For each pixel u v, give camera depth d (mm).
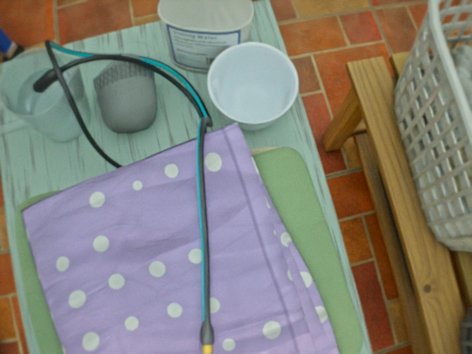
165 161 368
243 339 336
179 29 440
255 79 515
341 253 484
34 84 427
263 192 367
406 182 772
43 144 508
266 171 376
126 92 471
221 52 476
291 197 371
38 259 341
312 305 345
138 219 344
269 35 545
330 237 367
